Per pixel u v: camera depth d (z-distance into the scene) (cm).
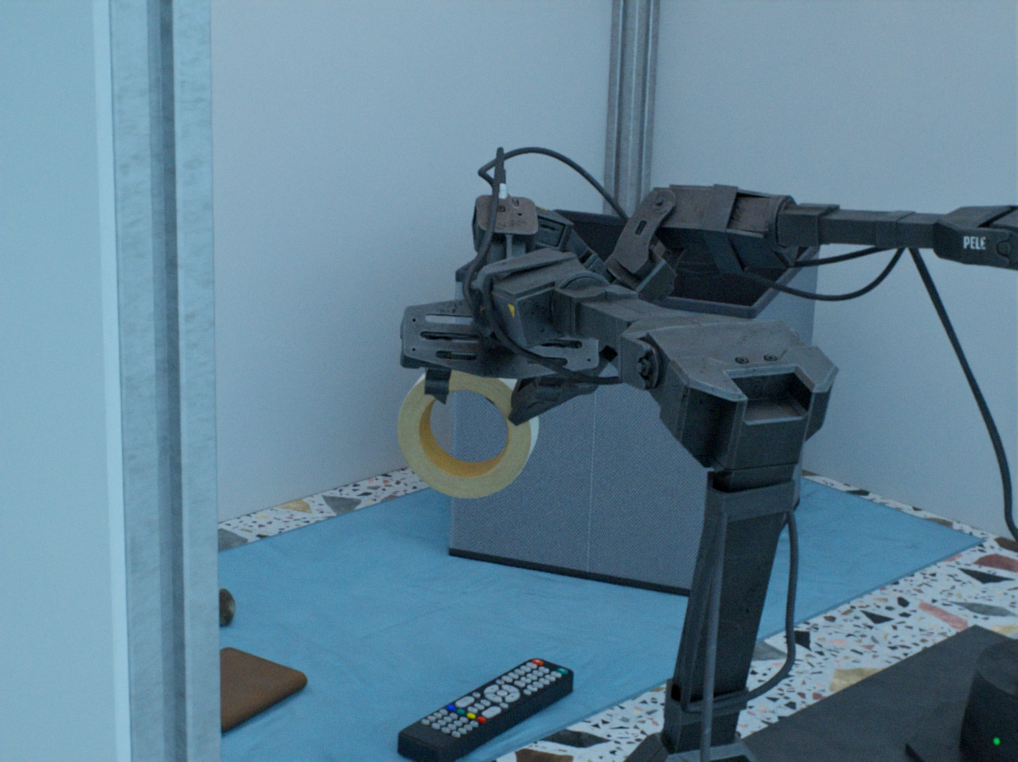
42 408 71.1
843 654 187.4
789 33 223.6
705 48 232.5
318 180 211.3
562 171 237.1
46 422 71.1
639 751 125.2
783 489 115.1
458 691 177.6
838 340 227.0
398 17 213.6
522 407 165.5
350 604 194.3
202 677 74.0
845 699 172.8
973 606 198.8
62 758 75.0
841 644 189.5
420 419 168.7
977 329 213.5
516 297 135.2
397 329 224.5
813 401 113.1
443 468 169.8
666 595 198.7
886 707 171.6
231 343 208.4
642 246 165.4
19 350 71.5
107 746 72.5
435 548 208.2
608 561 200.4
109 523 69.4
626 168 239.5
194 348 70.0
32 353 70.9
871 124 218.1
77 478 70.3
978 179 209.9
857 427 227.5
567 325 133.0
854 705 171.8
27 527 73.5
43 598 73.7
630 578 200.0
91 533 70.4
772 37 225.3
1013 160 206.4
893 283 220.1
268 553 205.6
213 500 72.3
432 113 220.3
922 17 210.9
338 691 176.8
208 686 74.3
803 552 210.3
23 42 67.3
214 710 74.8
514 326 136.3
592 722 173.0
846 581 203.4
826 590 201.1
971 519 218.8
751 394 113.9
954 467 219.1
